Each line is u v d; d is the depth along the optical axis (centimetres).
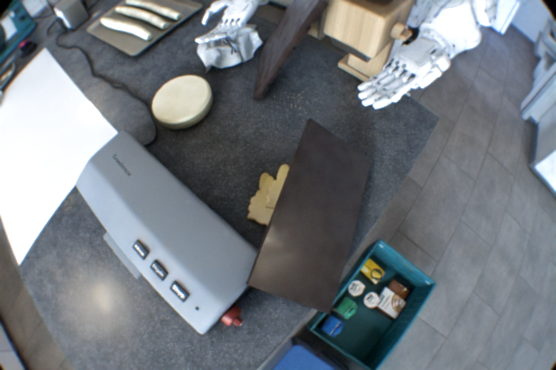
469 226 138.3
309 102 57.6
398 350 116.8
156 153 54.1
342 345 118.6
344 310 105.2
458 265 130.7
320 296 40.3
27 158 55.4
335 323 103.4
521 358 104.1
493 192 145.3
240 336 41.8
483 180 148.4
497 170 150.9
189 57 64.0
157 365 39.5
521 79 186.5
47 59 71.3
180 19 70.6
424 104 169.0
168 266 38.8
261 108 57.2
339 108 57.0
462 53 192.4
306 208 42.4
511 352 107.2
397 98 40.3
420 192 146.6
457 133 160.8
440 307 123.3
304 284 39.5
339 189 46.1
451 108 168.4
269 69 50.5
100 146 55.2
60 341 39.6
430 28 37.9
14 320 117.0
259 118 56.3
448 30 35.4
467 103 170.7
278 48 48.0
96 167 44.7
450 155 154.9
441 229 138.5
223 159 53.1
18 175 53.6
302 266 40.0
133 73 63.2
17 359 97.1
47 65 69.8
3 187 52.5
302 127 55.4
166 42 67.1
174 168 52.7
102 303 43.2
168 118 53.2
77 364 38.1
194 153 53.8
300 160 43.8
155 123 56.8
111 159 45.6
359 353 116.5
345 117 56.2
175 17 69.0
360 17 35.1
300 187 42.7
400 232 138.9
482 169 151.2
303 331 122.9
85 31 74.9
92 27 73.9
